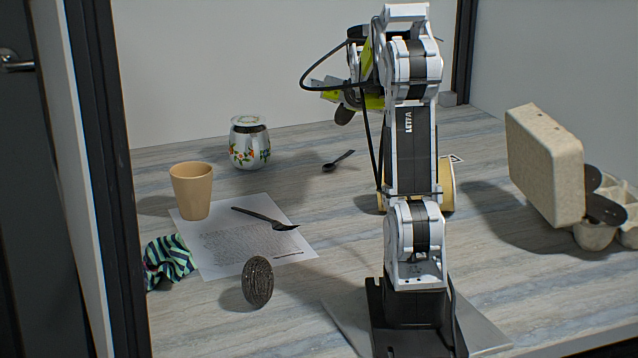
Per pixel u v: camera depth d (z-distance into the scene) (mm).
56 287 2066
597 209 1234
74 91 686
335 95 1430
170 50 1747
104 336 818
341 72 1943
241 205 1508
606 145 1630
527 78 1839
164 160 1733
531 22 1794
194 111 1825
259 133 1631
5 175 1903
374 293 1167
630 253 1320
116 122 712
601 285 1225
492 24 1936
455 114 2013
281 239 1374
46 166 1930
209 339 1096
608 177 1468
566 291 1208
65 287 2076
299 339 1094
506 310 1159
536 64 1800
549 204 1270
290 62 1876
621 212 1238
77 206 926
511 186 1581
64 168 1102
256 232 1400
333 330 1113
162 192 1570
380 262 1294
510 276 1250
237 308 1169
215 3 1747
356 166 1689
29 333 2090
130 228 758
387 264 1090
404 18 1045
